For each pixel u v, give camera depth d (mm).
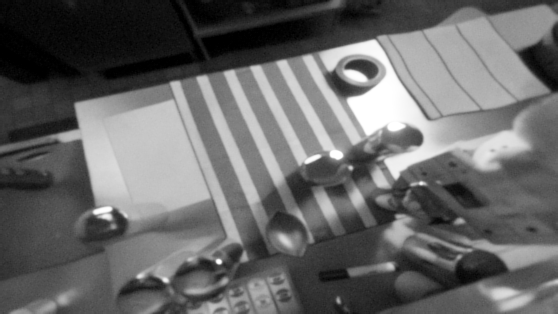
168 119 361
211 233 309
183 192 325
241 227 311
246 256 299
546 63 383
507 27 425
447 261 226
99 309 361
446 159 188
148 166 337
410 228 313
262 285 260
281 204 321
